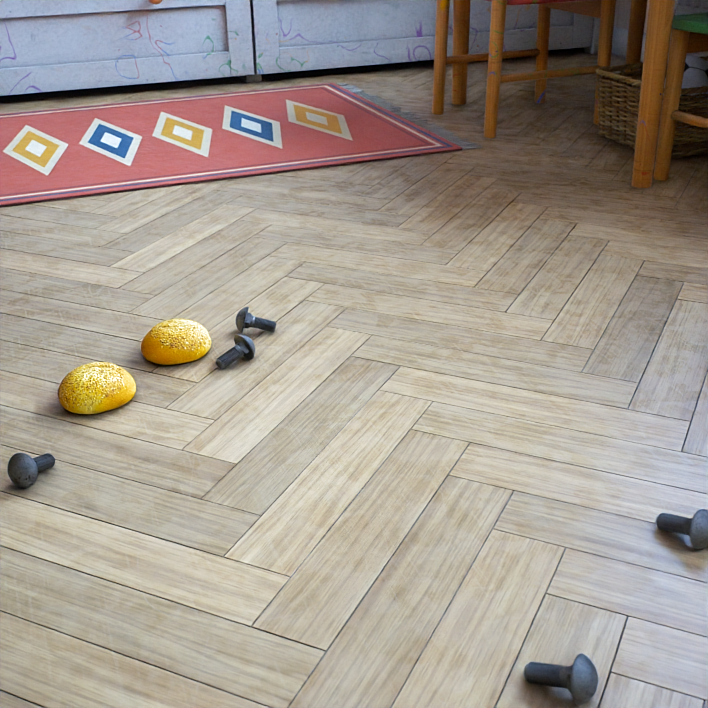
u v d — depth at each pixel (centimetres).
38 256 139.2
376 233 145.3
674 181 166.0
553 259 134.4
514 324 115.6
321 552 77.8
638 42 231.0
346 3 249.0
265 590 73.8
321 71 262.0
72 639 69.5
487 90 191.2
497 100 191.7
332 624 70.3
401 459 89.8
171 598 73.2
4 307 123.1
